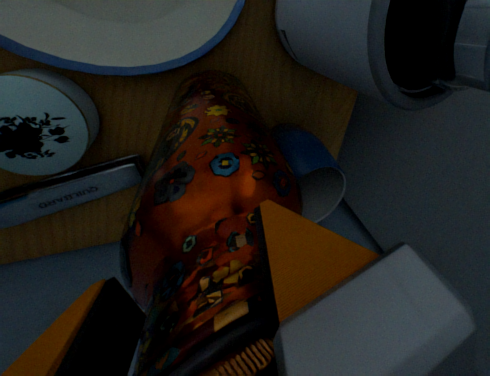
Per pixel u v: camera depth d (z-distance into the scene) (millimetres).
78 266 212
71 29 146
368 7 88
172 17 172
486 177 201
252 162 82
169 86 195
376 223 310
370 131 337
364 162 342
